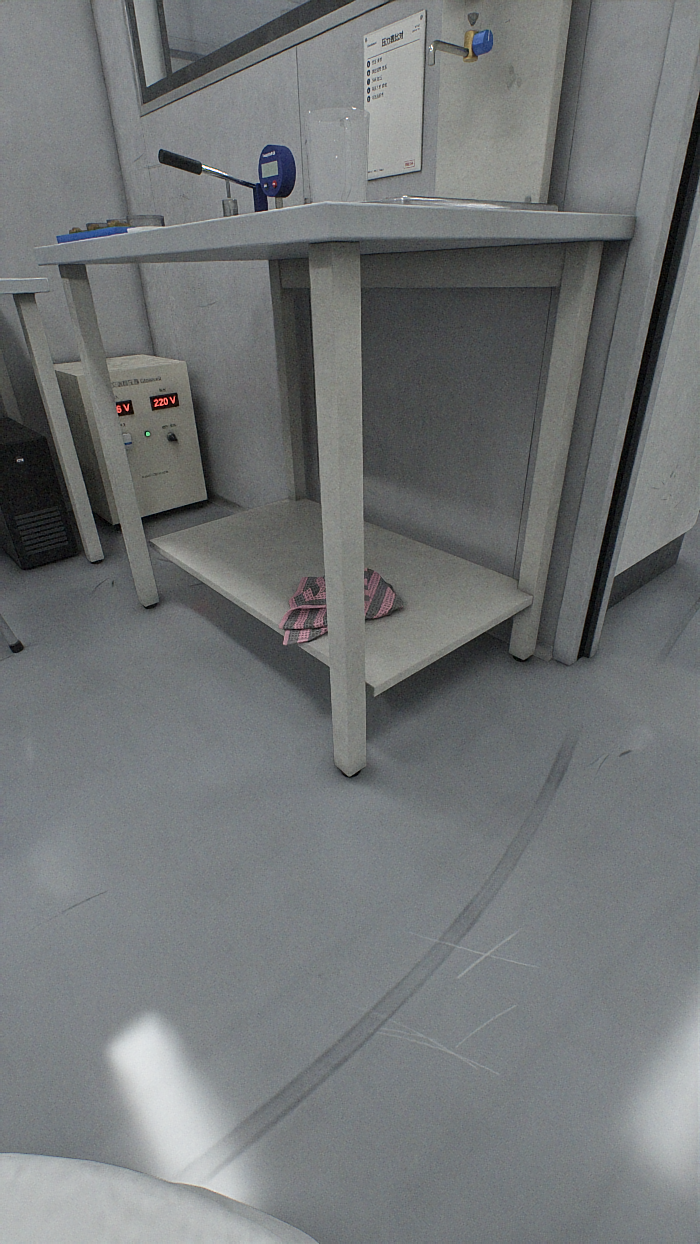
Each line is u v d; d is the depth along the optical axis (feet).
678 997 2.250
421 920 2.548
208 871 2.790
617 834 2.896
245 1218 1.156
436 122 3.450
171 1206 1.160
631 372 3.111
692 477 4.829
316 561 4.413
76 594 5.280
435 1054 2.113
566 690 3.878
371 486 5.043
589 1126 1.924
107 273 6.565
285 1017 2.234
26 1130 1.962
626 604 4.816
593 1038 2.141
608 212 2.942
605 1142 1.887
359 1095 2.016
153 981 2.363
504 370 3.692
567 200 3.065
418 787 3.198
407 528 4.888
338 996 2.292
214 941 2.497
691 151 2.700
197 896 2.680
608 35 2.686
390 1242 1.709
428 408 4.263
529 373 3.571
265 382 5.673
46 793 3.247
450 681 4.002
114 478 4.388
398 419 4.526
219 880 2.747
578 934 2.473
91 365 3.985
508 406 3.761
